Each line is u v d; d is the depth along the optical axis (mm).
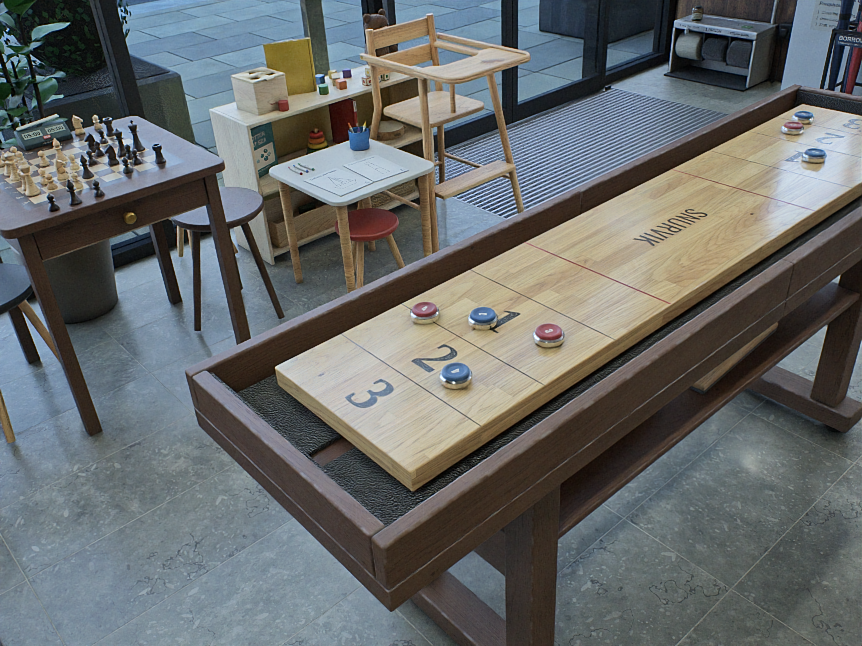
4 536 2174
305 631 1869
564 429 1203
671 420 1718
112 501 2259
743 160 2005
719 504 2126
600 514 2117
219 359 1382
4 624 1938
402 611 1899
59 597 1994
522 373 1321
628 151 4200
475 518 1130
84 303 3027
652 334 1503
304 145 3595
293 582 1987
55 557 2101
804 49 4529
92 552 2108
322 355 1396
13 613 1963
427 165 2938
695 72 5225
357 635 1852
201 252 3506
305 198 3666
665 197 1853
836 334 2191
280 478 1205
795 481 2182
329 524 1123
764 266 1689
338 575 1997
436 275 1656
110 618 1932
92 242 2277
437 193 3123
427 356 1376
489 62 2975
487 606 1791
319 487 1109
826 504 2109
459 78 2810
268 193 3225
